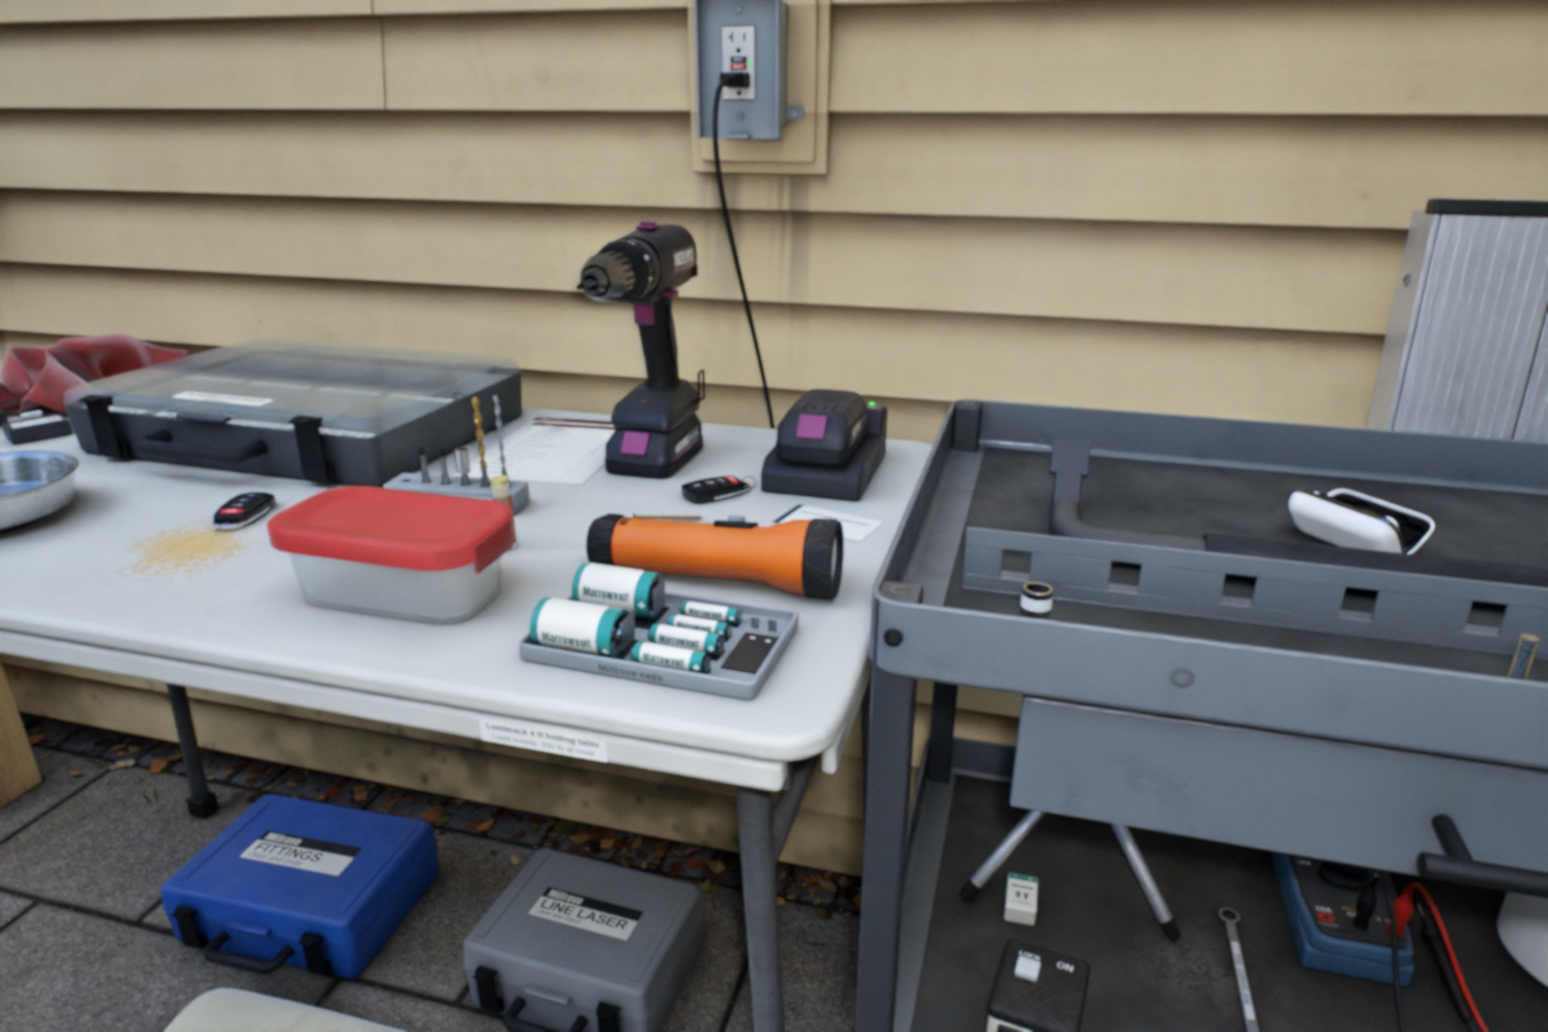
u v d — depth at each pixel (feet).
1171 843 3.155
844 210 3.540
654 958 4.036
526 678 2.132
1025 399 3.619
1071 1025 2.241
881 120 3.443
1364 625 1.911
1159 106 3.161
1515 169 2.997
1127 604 2.023
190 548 2.751
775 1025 2.555
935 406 3.765
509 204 3.928
